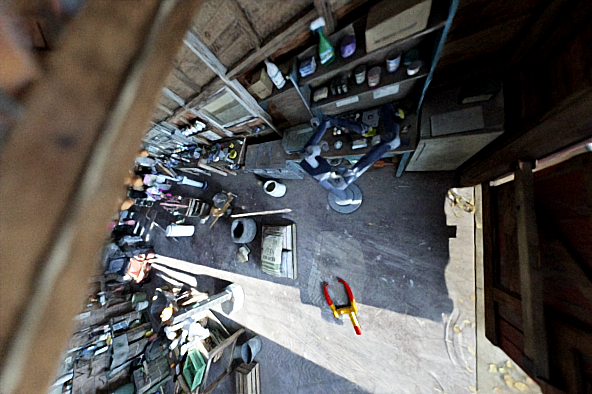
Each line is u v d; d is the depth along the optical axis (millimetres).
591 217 689
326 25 985
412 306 1585
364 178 2190
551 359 786
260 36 1193
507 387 1177
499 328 1140
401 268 1710
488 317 1220
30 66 162
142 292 5663
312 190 2644
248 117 2196
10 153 169
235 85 1648
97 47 213
